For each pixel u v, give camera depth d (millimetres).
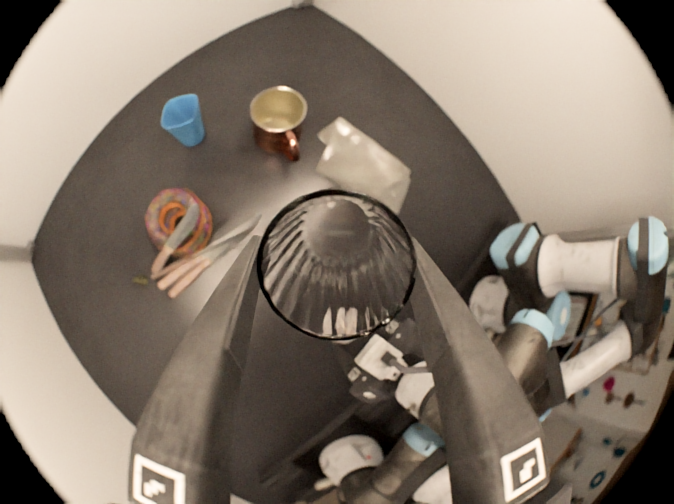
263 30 446
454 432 56
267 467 405
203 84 413
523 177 488
